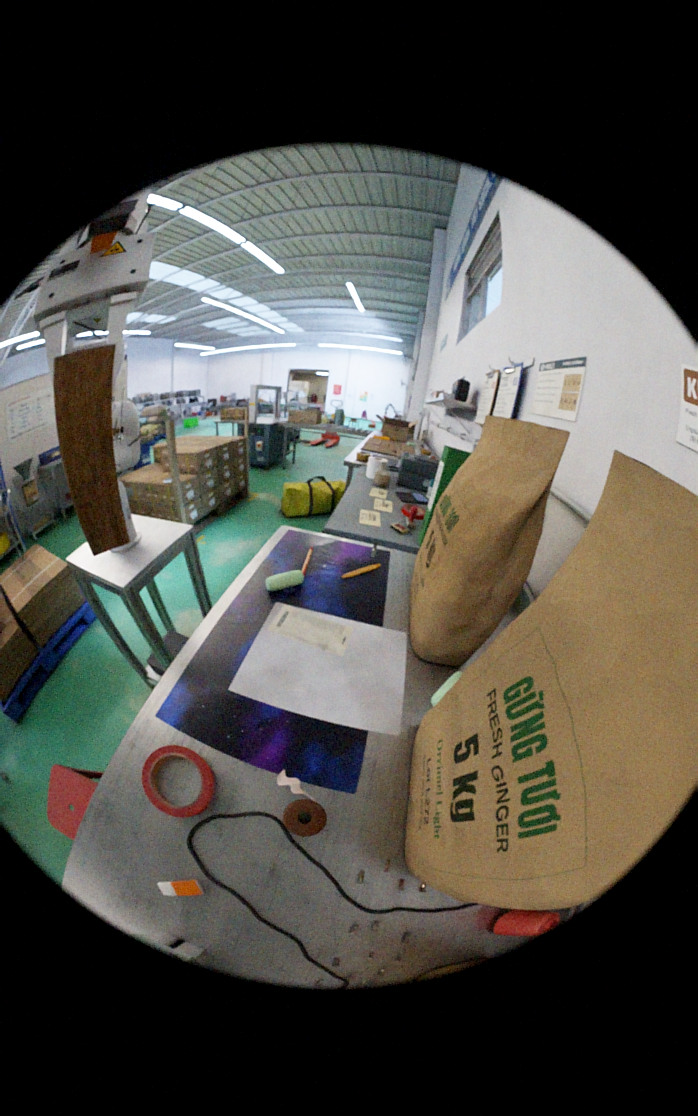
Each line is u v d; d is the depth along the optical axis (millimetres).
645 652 69
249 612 499
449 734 215
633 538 102
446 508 427
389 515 958
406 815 230
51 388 1407
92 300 64
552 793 74
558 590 158
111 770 196
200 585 859
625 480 109
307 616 510
